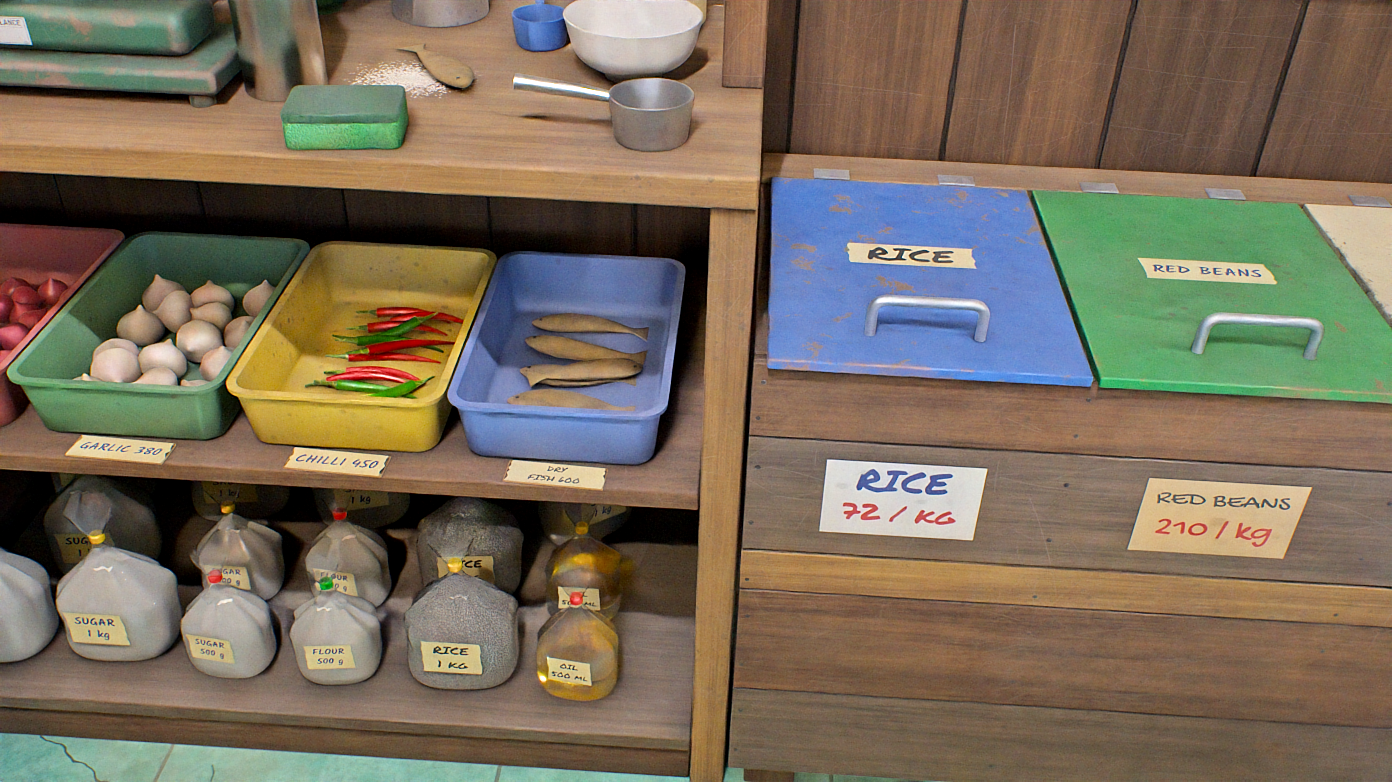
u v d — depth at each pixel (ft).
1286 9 4.445
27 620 4.781
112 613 4.702
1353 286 3.999
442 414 4.104
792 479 3.860
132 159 3.345
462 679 4.749
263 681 4.836
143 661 4.902
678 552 5.506
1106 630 4.157
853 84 4.696
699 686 4.481
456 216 5.116
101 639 4.746
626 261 4.710
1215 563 3.960
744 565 4.079
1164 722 4.405
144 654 4.841
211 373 4.294
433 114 3.559
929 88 4.687
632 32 3.956
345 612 4.686
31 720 4.864
